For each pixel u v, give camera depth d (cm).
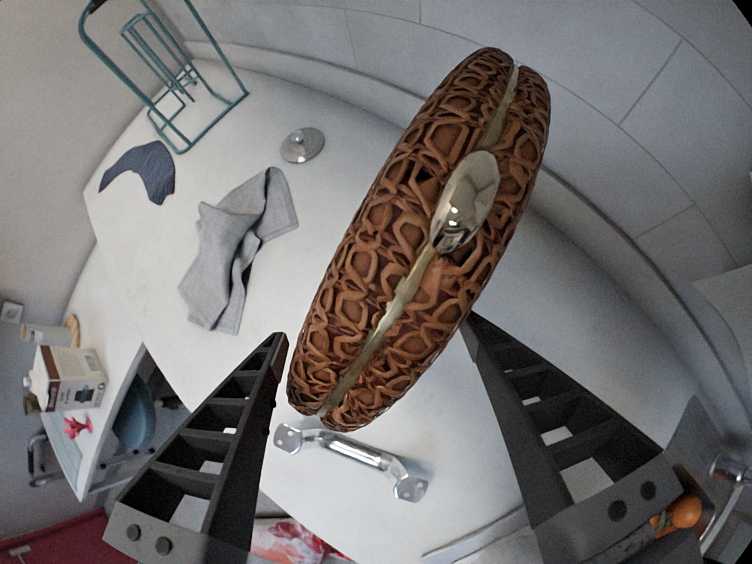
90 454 46.7
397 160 6.9
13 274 35.4
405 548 23.8
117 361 50.6
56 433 50.0
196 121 43.2
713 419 17.7
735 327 9.4
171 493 5.0
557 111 17.5
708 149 7.6
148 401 74.2
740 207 7.1
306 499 26.9
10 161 23.3
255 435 6.6
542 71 15.2
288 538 87.1
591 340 26.1
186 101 46.1
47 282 48.5
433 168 6.4
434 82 24.8
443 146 6.5
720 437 15.8
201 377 31.9
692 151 9.1
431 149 6.4
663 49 5.9
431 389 28.1
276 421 29.5
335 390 8.7
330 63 31.6
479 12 13.9
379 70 28.0
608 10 6.9
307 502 26.8
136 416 70.6
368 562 23.8
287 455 28.4
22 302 40.8
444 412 27.3
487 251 6.7
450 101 6.6
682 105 7.6
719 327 14.1
